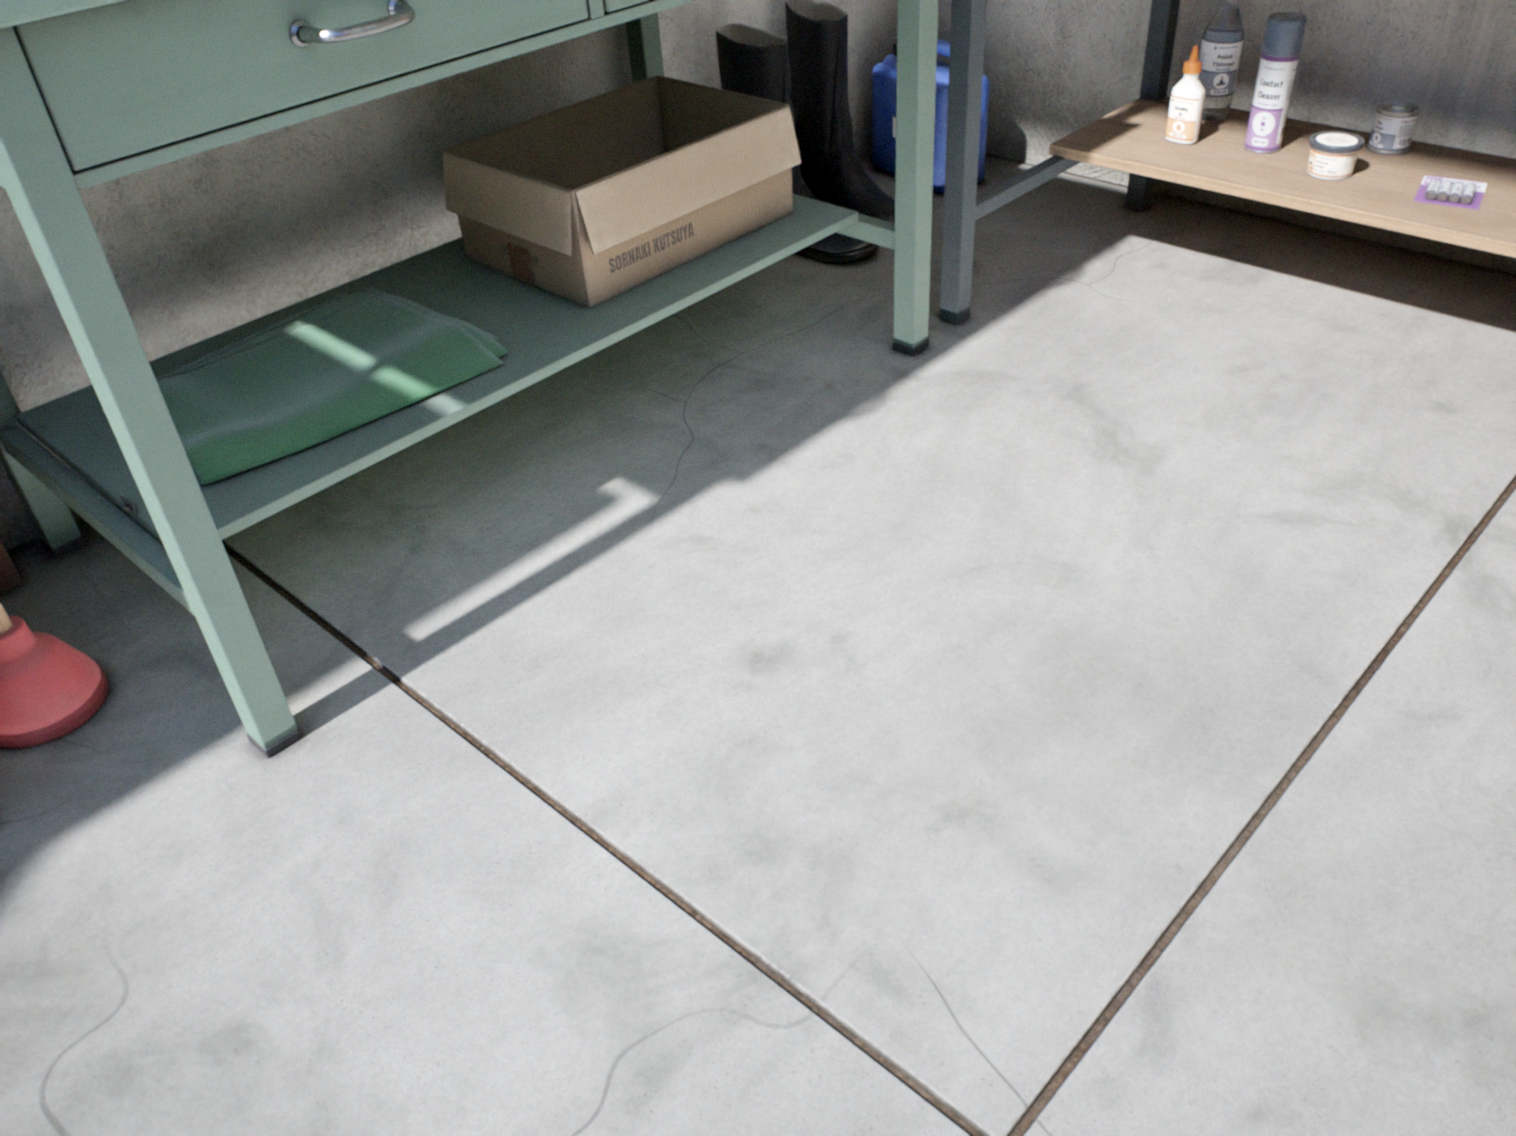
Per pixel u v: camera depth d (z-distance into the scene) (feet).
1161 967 3.352
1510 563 4.637
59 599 4.992
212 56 3.187
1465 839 3.634
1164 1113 3.028
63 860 3.885
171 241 5.290
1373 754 3.919
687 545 5.036
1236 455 5.328
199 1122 3.157
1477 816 3.699
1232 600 4.560
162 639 4.746
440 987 3.435
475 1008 3.375
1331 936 3.399
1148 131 6.733
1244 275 6.734
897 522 5.079
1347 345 6.045
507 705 4.336
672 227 5.499
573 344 5.067
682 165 5.364
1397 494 5.031
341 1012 3.390
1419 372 5.798
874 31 8.118
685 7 6.868
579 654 4.532
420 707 4.354
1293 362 5.942
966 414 5.733
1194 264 6.882
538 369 4.911
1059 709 4.161
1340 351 6.001
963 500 5.177
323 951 3.553
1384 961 3.327
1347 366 5.882
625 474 5.492
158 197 5.180
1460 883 3.512
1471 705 4.064
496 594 4.849
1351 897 3.496
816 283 6.973
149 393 3.398
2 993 3.503
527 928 3.576
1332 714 4.083
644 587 4.830
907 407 5.816
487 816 3.928
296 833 3.918
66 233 3.084
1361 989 3.265
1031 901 3.548
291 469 4.410
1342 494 5.053
